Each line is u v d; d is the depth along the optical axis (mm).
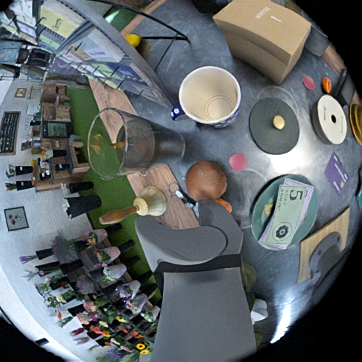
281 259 144
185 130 284
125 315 1163
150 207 302
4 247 917
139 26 338
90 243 1484
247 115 201
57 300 952
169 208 321
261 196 181
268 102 160
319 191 107
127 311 1187
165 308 51
